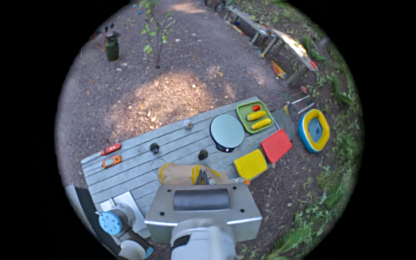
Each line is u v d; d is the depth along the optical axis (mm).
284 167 1884
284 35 2339
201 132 797
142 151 663
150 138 699
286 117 2068
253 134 902
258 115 914
